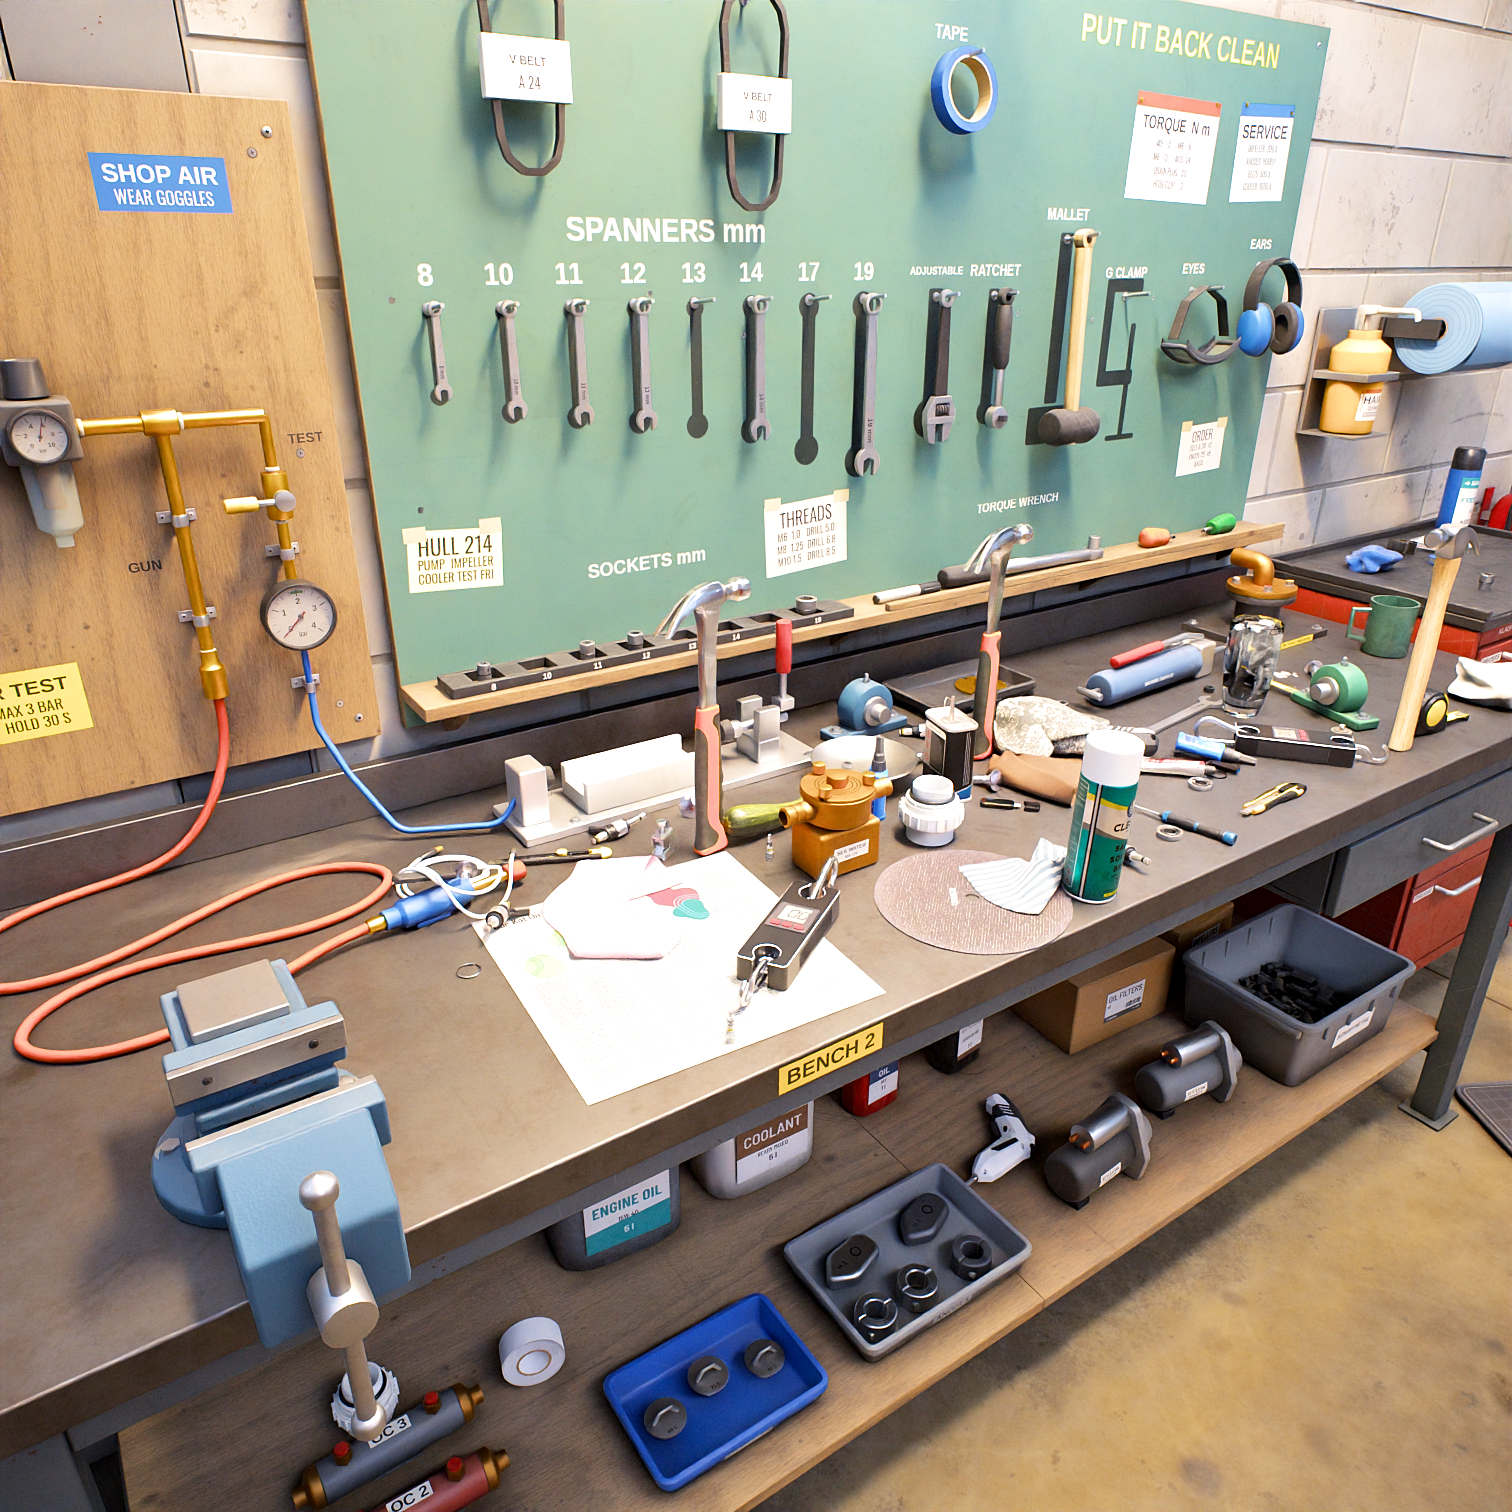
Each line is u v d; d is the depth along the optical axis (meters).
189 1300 0.777
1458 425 2.705
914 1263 1.654
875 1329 1.519
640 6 1.294
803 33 1.416
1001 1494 1.549
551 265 1.339
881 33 1.476
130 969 1.117
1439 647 2.093
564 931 1.191
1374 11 2.035
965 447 1.810
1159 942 2.162
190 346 1.161
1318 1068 2.035
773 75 1.413
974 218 1.663
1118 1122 1.758
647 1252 1.673
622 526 1.512
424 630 1.407
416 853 1.349
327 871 1.301
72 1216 0.844
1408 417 2.567
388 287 1.247
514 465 1.399
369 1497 1.344
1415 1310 1.821
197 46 1.098
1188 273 1.962
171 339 1.149
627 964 1.141
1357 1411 1.662
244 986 0.894
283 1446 1.400
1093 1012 2.075
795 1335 1.502
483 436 1.364
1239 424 2.190
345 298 1.228
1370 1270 1.892
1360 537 2.522
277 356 1.209
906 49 1.504
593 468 1.460
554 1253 1.670
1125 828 1.219
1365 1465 1.588
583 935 1.182
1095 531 2.060
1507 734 1.700
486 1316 1.572
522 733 1.513
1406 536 2.593
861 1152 1.860
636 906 1.242
